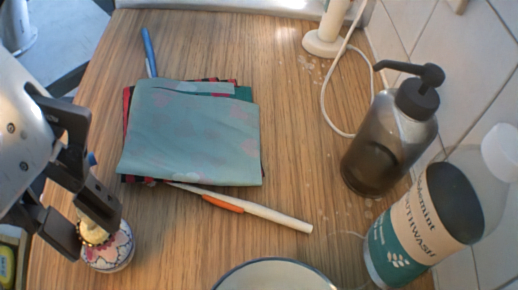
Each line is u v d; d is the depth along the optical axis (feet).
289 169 1.262
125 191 1.124
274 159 1.278
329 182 1.254
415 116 0.931
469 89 0.987
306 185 1.234
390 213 0.957
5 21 1.825
